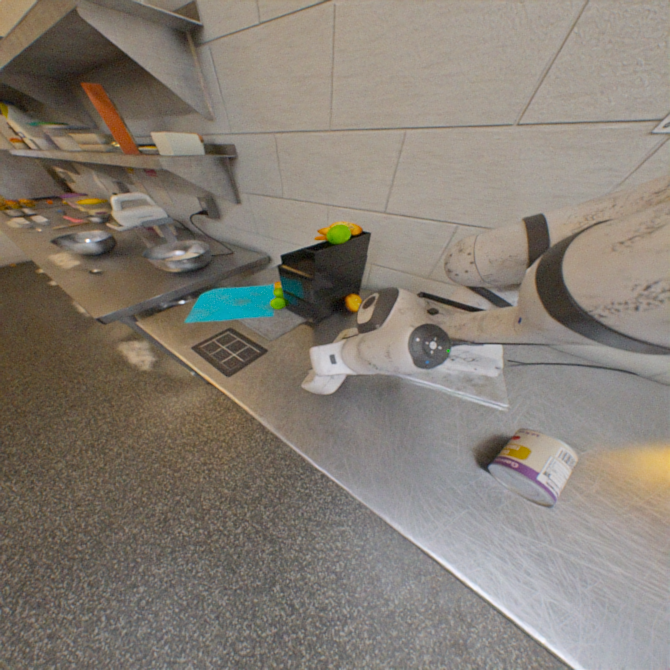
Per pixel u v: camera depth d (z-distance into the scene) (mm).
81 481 981
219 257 1044
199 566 785
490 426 426
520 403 465
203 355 563
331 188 642
